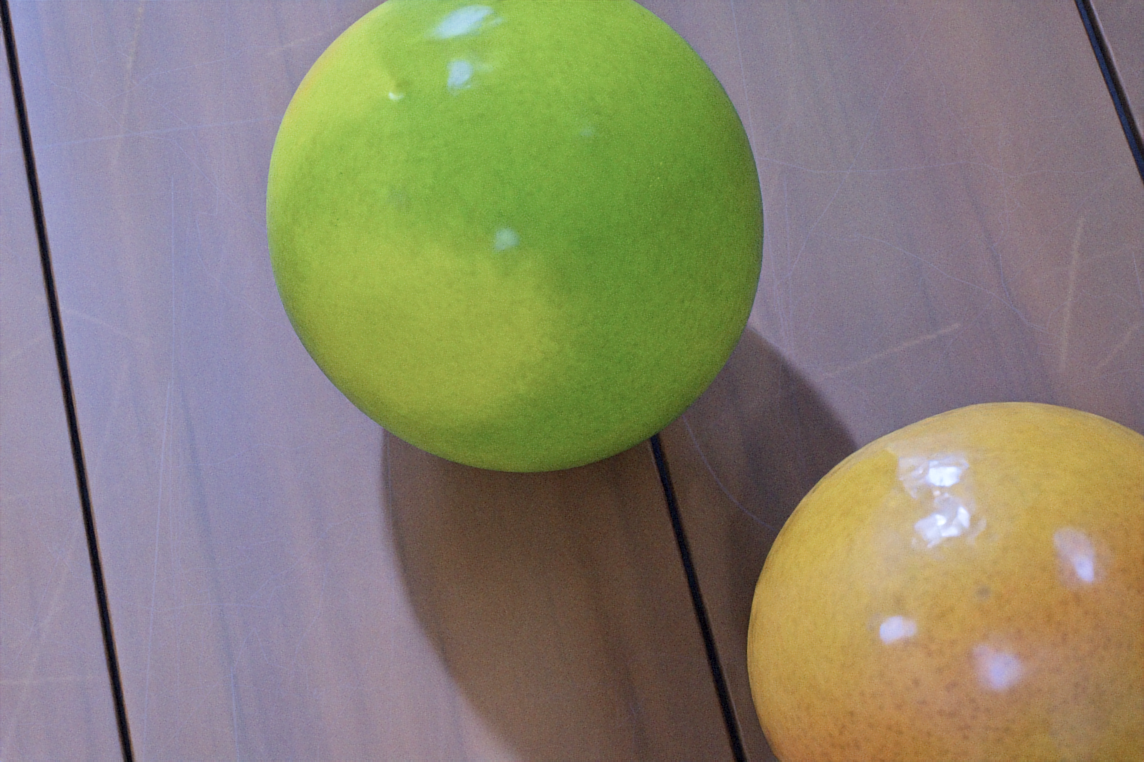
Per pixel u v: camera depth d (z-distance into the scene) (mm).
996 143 497
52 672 463
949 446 404
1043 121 499
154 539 472
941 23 509
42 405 485
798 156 498
